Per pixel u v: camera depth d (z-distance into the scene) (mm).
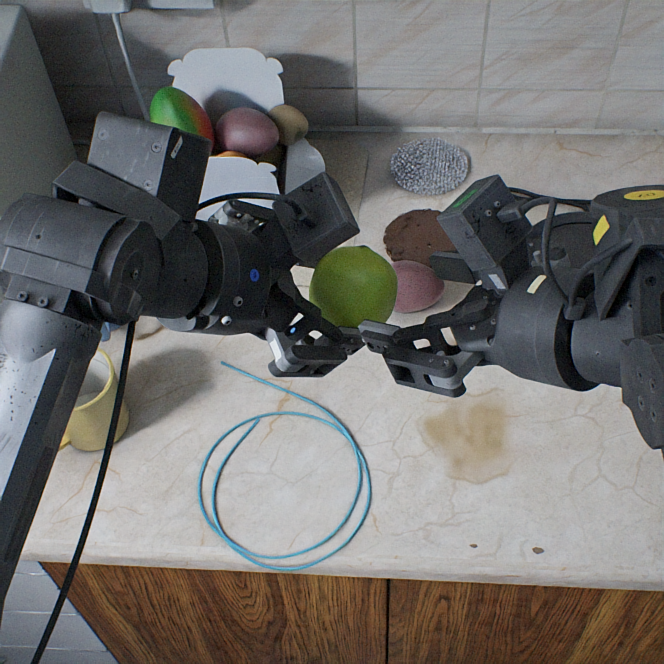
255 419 1077
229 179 1071
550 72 1209
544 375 608
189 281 616
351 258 747
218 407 1088
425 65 1213
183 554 1000
